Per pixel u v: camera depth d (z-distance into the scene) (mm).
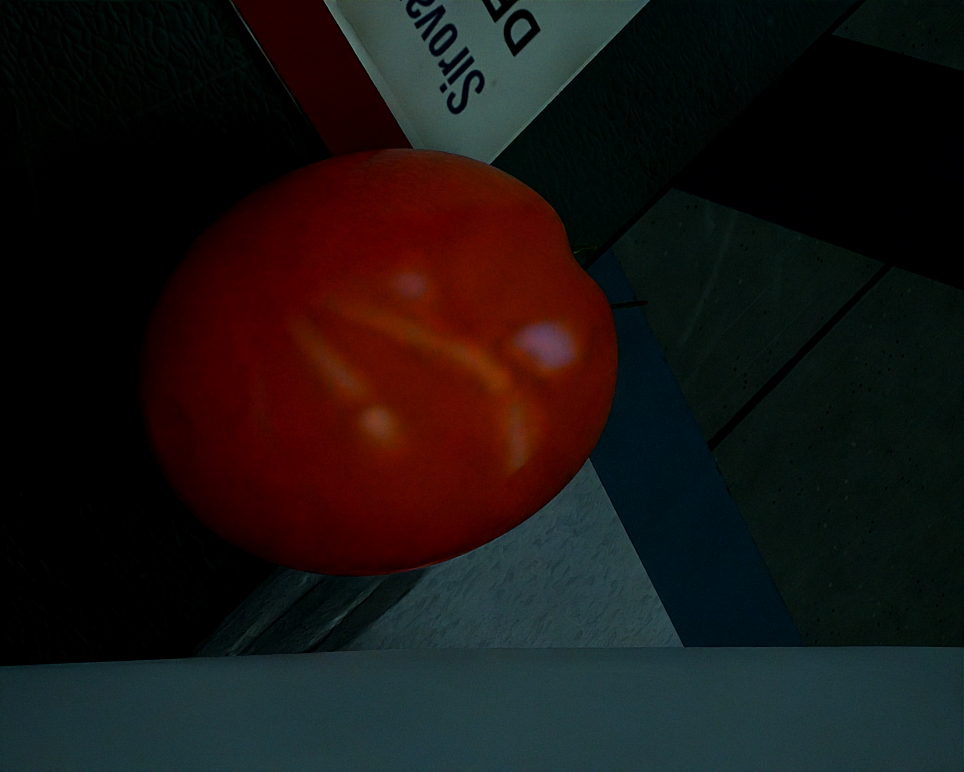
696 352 1590
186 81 386
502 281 363
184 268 367
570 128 435
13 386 383
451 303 357
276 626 734
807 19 461
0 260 376
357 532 361
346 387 351
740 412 1630
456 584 733
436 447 356
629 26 436
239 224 366
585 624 770
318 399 351
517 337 361
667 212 1540
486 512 368
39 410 387
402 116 410
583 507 755
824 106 625
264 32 389
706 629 895
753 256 1595
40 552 395
